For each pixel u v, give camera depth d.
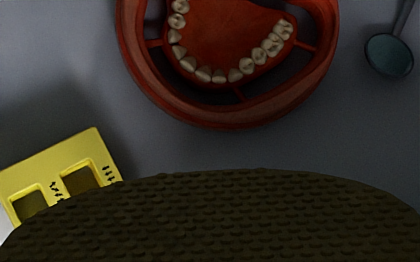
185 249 0.220
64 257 0.219
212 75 0.439
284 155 0.463
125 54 0.438
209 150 0.459
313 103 0.466
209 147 0.459
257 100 0.441
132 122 0.455
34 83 0.450
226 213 0.236
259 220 0.231
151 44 0.446
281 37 0.443
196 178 0.258
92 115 0.453
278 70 0.465
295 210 0.235
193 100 0.438
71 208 0.246
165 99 0.436
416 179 0.471
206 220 0.233
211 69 0.441
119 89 0.455
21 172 0.419
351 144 0.468
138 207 0.243
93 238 0.229
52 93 0.451
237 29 0.453
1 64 0.448
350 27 0.470
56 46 0.452
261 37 0.446
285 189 0.247
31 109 0.449
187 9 0.439
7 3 0.450
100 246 0.224
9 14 0.450
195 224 0.232
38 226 0.235
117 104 0.454
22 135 0.448
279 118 0.452
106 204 0.245
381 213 0.230
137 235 0.227
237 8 0.453
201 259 0.214
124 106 0.455
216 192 0.248
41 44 0.451
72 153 0.423
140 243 0.224
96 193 0.254
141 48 0.435
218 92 0.451
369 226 0.223
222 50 0.449
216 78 0.436
